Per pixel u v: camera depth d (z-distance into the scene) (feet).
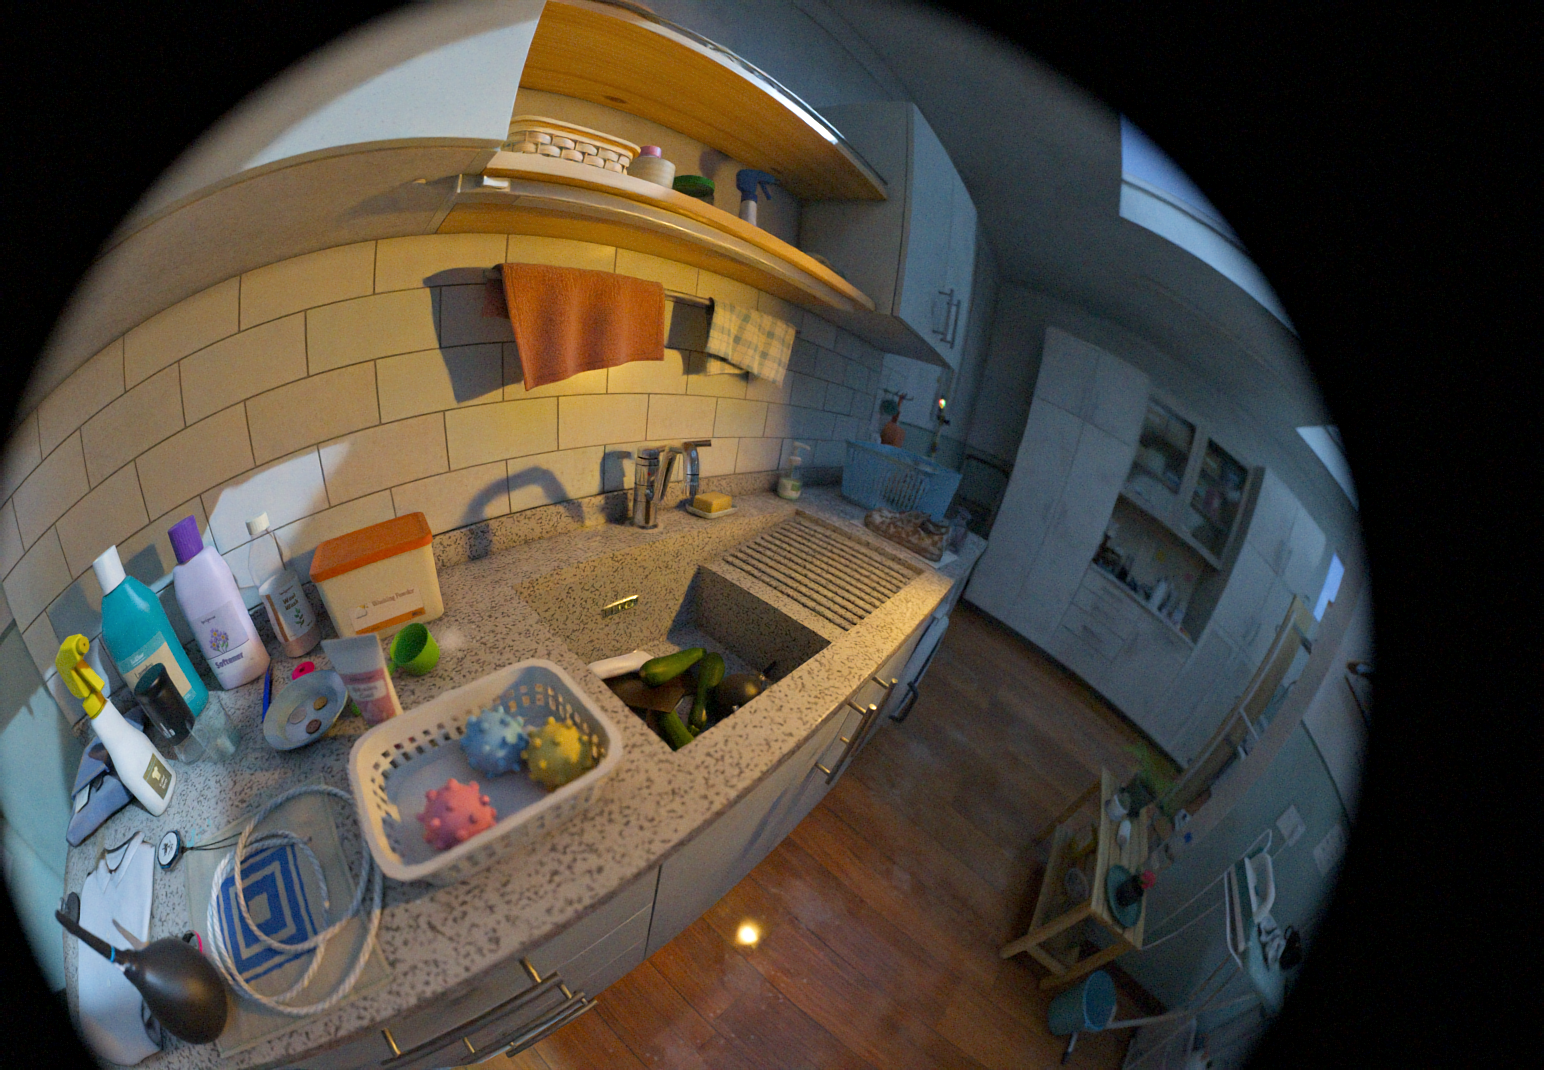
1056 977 2.120
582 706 1.110
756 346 2.225
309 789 0.904
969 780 4.704
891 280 1.827
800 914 3.387
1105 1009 1.415
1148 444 4.050
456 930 0.743
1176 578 4.532
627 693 2.407
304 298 0.748
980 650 7.378
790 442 3.496
